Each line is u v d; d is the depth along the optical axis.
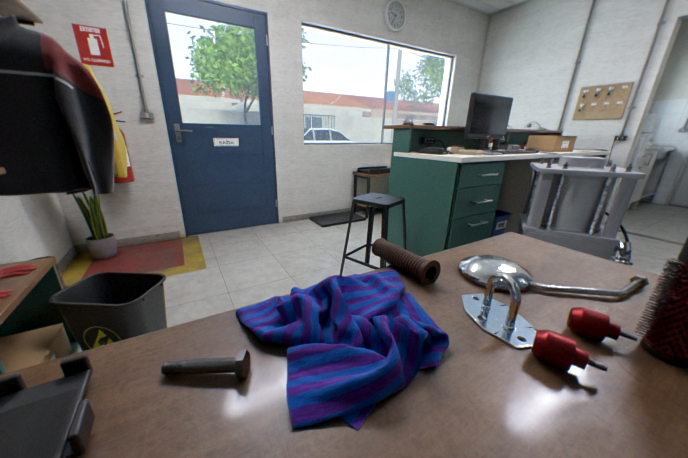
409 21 3.332
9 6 1.450
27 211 1.757
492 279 0.332
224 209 2.903
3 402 0.208
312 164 3.253
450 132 2.245
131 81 2.237
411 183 1.904
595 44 3.043
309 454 0.189
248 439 0.198
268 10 2.567
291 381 0.236
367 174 3.318
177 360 0.250
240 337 0.297
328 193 3.481
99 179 1.357
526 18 3.564
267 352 0.277
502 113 2.125
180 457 0.186
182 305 1.680
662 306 0.274
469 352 0.280
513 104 3.851
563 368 0.255
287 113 2.933
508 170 2.399
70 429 0.176
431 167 1.733
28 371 0.251
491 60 4.017
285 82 2.830
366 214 3.472
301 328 0.282
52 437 0.183
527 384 0.245
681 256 0.257
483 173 1.688
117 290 1.315
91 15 2.020
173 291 1.827
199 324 0.316
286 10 2.641
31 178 1.230
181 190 2.649
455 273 0.442
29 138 1.189
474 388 0.240
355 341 0.266
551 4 3.322
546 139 2.259
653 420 0.215
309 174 3.272
